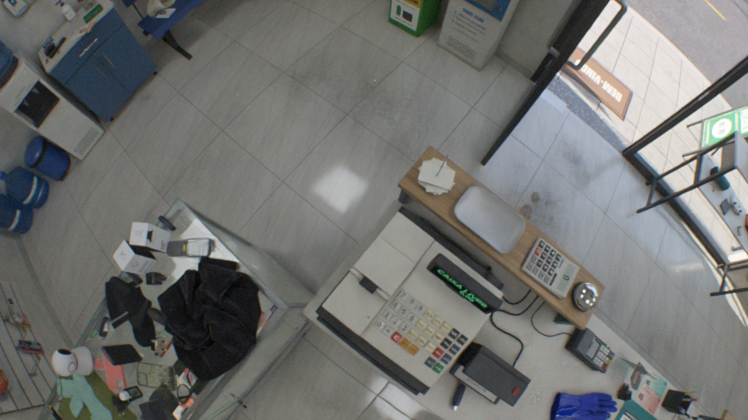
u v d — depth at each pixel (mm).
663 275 1881
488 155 1896
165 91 2105
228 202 1893
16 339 1064
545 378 879
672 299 1832
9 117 1333
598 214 1981
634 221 1984
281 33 2275
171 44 2130
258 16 2329
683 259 1922
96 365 739
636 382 868
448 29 2083
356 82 2160
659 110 2309
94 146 1963
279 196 1917
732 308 1816
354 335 807
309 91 2126
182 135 2006
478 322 765
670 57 2574
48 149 1651
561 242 1916
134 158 1947
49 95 1421
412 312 776
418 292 784
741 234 1309
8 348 963
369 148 2025
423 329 773
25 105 1274
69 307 1624
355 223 1894
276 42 2247
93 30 1383
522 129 2123
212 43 2240
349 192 1942
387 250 792
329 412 1598
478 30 1921
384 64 2214
